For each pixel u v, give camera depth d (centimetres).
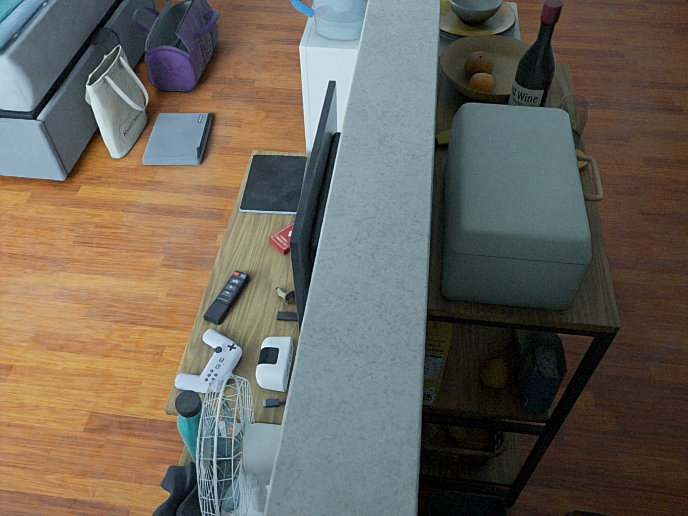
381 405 55.3
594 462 179.2
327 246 67.8
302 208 123.2
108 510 171.8
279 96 298.1
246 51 324.5
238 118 287.1
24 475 178.5
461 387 139.8
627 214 244.2
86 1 263.0
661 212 244.7
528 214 96.0
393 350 59.0
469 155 105.2
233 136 278.5
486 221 95.1
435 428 170.4
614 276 223.9
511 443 171.8
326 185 141.4
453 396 138.4
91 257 232.4
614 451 181.3
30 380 198.7
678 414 188.7
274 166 185.3
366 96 85.8
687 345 204.6
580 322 103.0
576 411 189.7
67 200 252.6
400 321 61.2
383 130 80.9
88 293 221.4
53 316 215.0
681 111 287.1
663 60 314.9
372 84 87.7
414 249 67.3
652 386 195.0
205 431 97.6
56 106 244.2
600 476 176.6
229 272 159.8
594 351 108.5
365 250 67.3
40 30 233.8
